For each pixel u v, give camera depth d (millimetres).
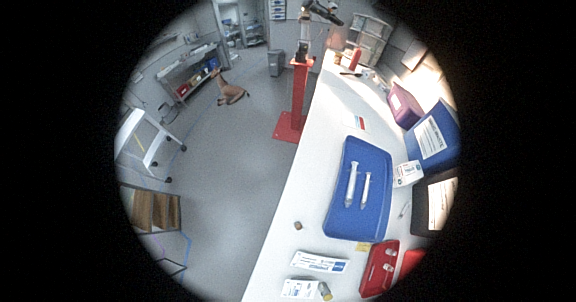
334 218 217
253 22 2938
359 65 690
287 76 2083
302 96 940
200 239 766
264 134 1399
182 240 703
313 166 279
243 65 2500
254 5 2241
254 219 957
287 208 233
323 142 310
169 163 1160
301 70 709
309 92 1817
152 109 1189
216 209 966
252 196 1066
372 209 218
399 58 454
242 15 2227
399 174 219
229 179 1133
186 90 1616
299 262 156
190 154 1249
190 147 1299
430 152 178
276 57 1622
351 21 541
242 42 3270
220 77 1290
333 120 349
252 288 126
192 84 1700
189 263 572
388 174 250
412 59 312
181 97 1564
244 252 774
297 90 894
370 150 294
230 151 1287
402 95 302
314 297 114
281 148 1316
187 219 850
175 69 1078
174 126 1505
